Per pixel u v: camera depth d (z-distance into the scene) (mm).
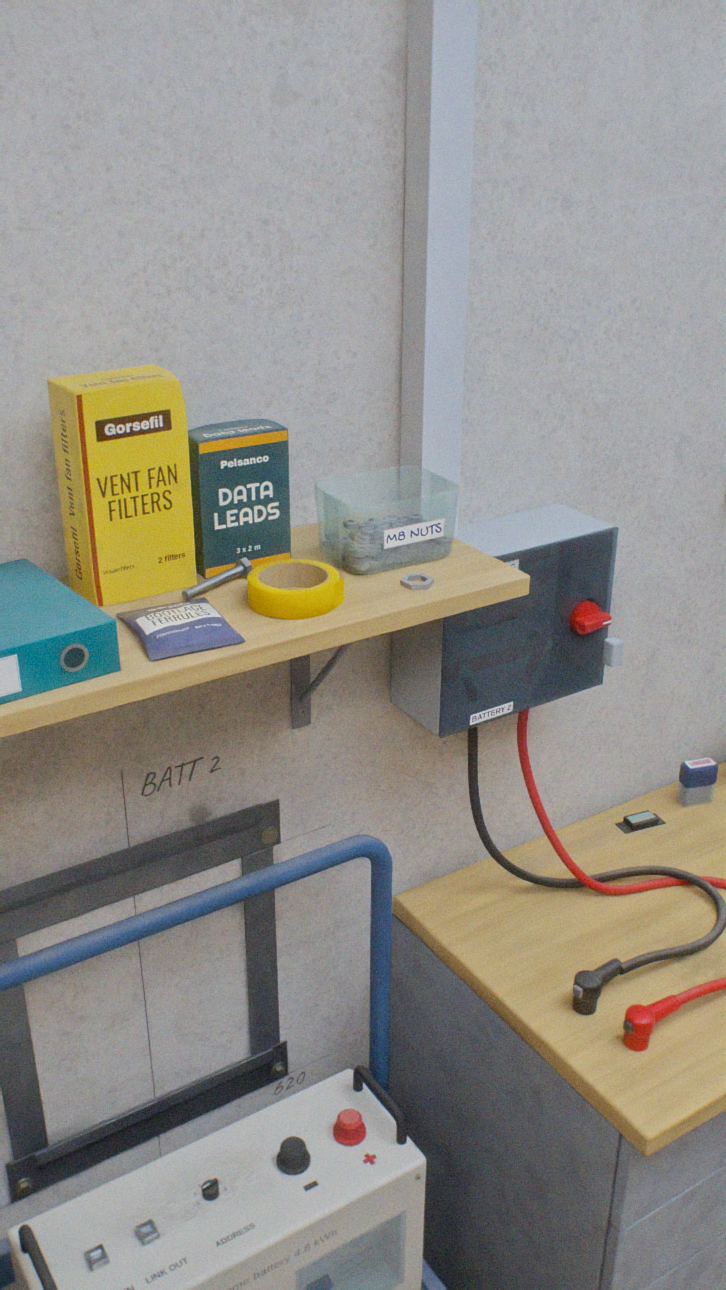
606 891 1475
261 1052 1476
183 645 955
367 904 1487
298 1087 1547
